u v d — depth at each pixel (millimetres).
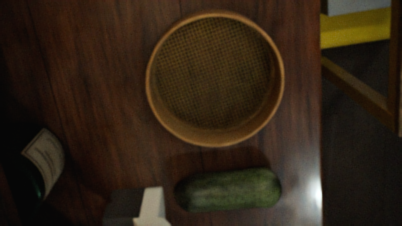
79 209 569
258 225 585
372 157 1562
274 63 486
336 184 1602
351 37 1243
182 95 511
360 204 1637
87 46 487
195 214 576
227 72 501
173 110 505
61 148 527
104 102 513
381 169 1581
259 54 494
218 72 487
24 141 473
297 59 497
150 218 99
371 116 1500
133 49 489
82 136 529
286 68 501
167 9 473
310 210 577
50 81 502
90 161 543
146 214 100
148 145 536
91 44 486
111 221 100
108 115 519
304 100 517
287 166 551
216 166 549
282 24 481
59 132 527
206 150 540
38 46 486
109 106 515
